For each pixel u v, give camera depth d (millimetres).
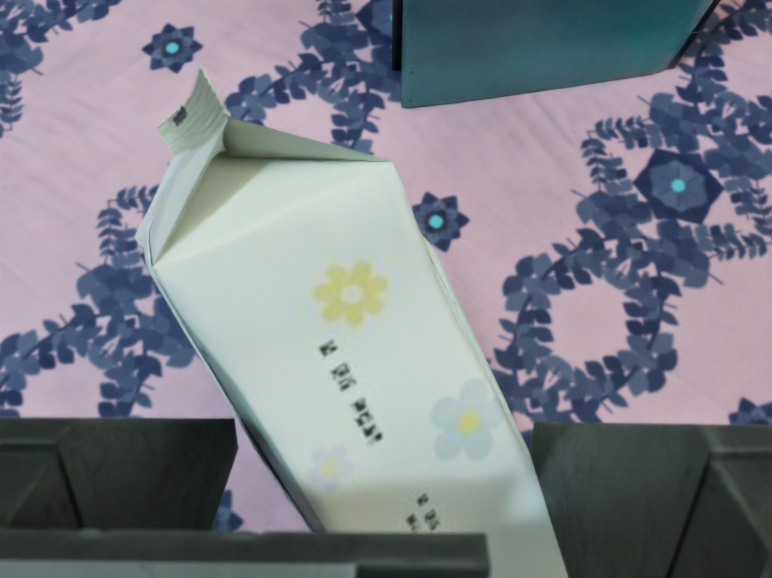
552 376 299
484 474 157
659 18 299
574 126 338
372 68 349
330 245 130
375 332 142
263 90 346
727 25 355
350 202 130
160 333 307
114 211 326
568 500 137
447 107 342
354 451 143
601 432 116
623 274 313
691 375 298
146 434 107
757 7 359
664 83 345
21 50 355
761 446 78
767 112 339
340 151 130
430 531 153
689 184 327
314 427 139
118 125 341
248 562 60
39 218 325
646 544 96
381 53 352
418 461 150
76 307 311
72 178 332
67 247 320
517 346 303
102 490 90
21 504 71
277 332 132
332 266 132
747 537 70
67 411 296
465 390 152
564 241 319
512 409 295
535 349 303
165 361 303
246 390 133
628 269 314
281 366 134
